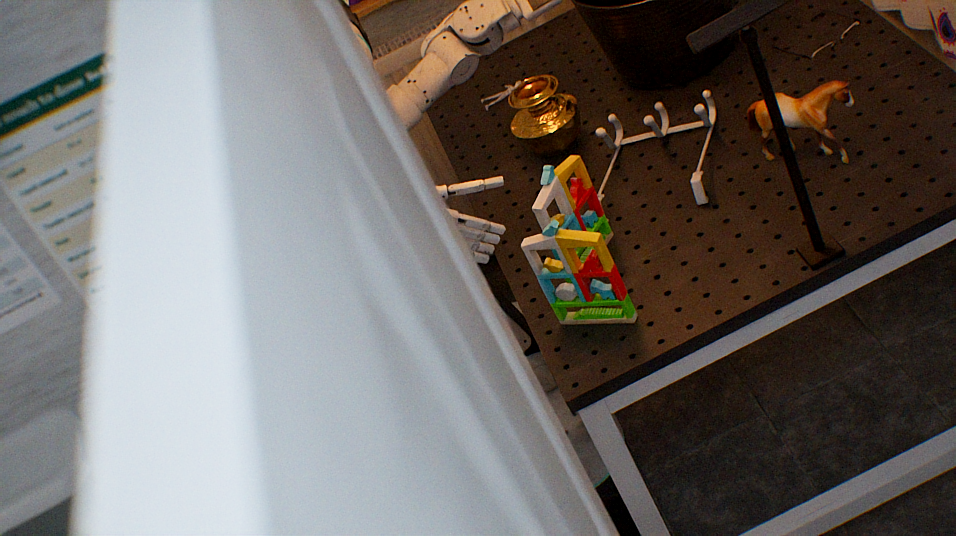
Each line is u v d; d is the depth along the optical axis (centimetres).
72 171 109.3
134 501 25.7
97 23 103.9
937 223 218.4
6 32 102.6
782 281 219.6
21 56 103.8
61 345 117.3
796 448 292.4
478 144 291.0
